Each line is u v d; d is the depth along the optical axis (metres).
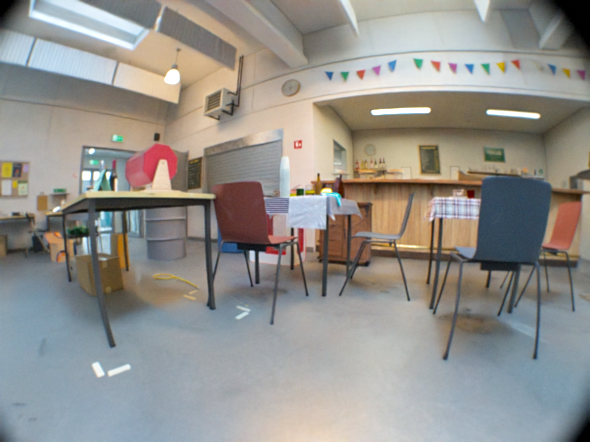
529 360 0.549
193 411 0.567
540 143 2.988
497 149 3.684
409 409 0.543
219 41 3.228
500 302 1.195
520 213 0.612
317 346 1.035
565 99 1.354
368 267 2.631
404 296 1.622
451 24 2.042
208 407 0.599
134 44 3.070
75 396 0.460
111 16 2.356
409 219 2.985
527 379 0.460
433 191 2.778
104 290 1.468
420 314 1.273
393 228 3.117
